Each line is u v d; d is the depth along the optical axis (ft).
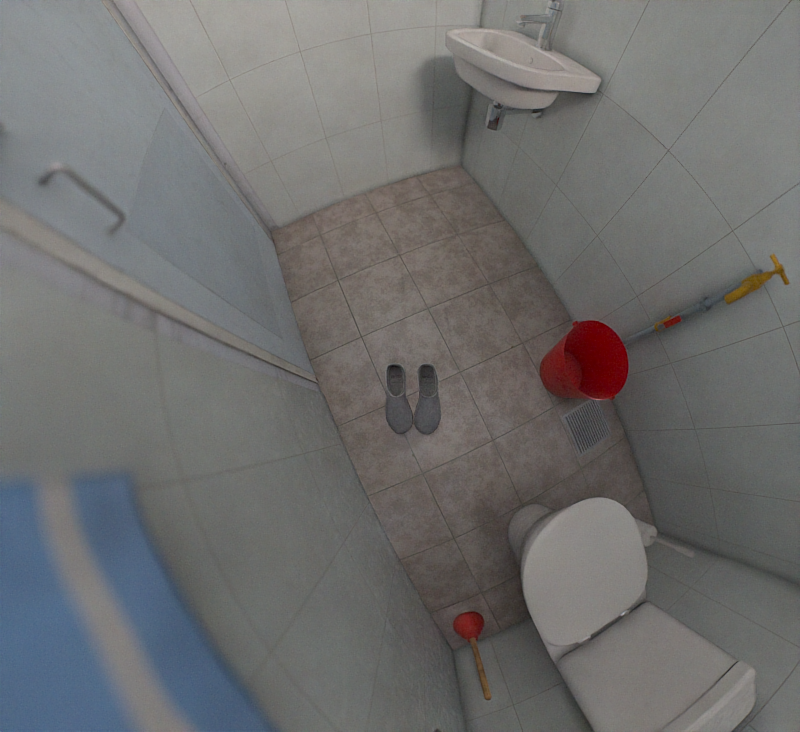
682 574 1.867
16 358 0.298
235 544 0.924
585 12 0.907
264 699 0.472
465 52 1.423
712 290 1.456
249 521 1.101
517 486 3.234
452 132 3.575
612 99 1.358
